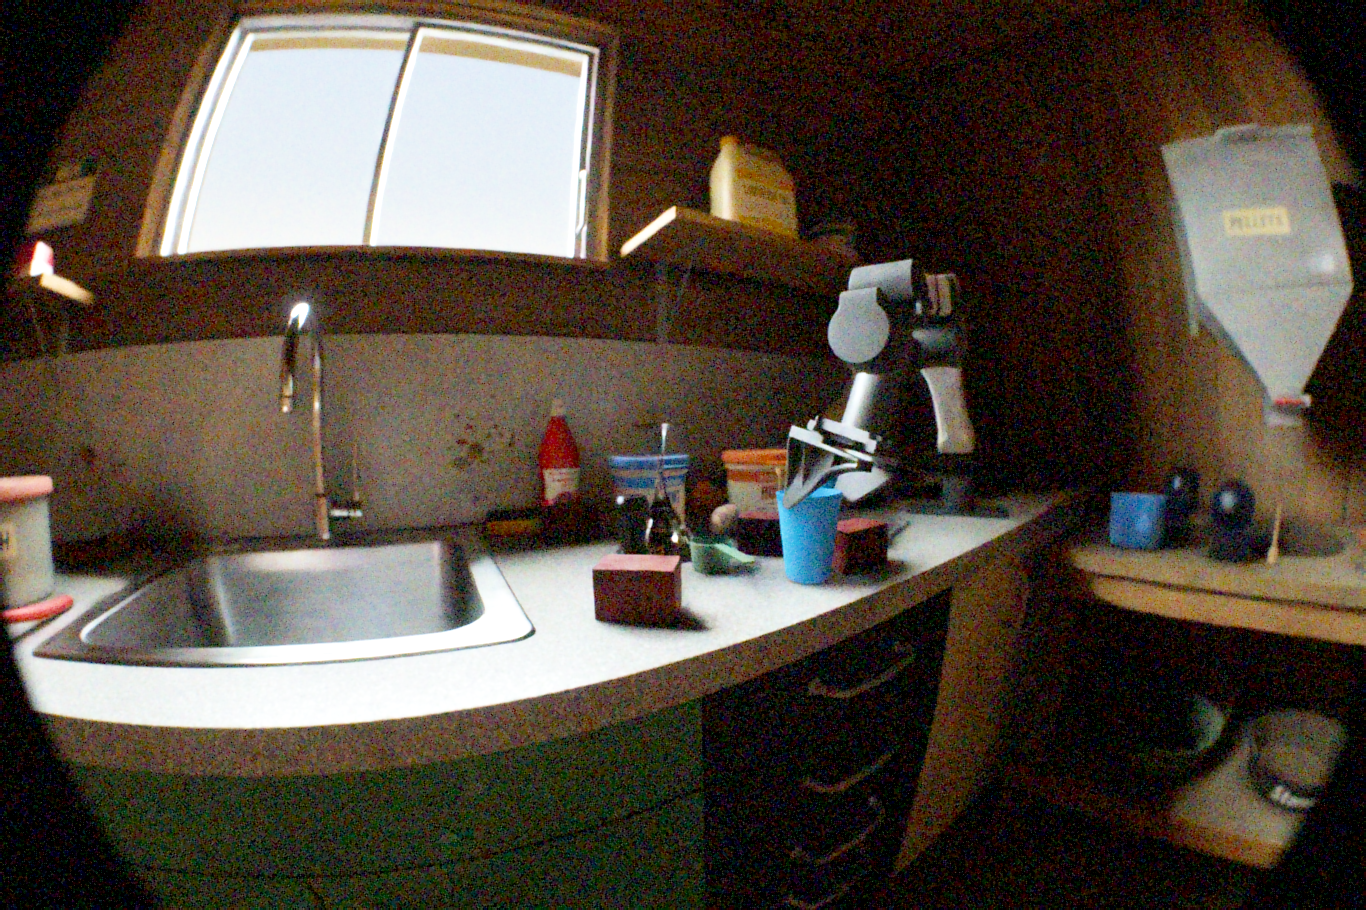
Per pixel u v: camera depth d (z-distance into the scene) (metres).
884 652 0.550
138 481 0.451
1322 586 0.281
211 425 0.542
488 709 0.263
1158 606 0.567
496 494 0.840
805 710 0.477
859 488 0.508
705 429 1.082
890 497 1.053
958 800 0.793
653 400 1.010
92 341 0.373
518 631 0.373
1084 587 0.703
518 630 0.377
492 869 0.289
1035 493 0.980
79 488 0.362
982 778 0.862
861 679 0.528
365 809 0.239
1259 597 0.394
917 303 0.426
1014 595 0.807
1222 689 0.615
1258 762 0.354
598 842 0.345
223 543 0.504
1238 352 0.597
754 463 0.788
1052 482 1.133
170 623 0.337
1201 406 0.808
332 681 0.253
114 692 0.133
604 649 0.357
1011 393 1.340
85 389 0.368
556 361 0.895
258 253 0.549
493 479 0.837
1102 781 0.614
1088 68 0.877
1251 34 0.353
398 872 0.244
